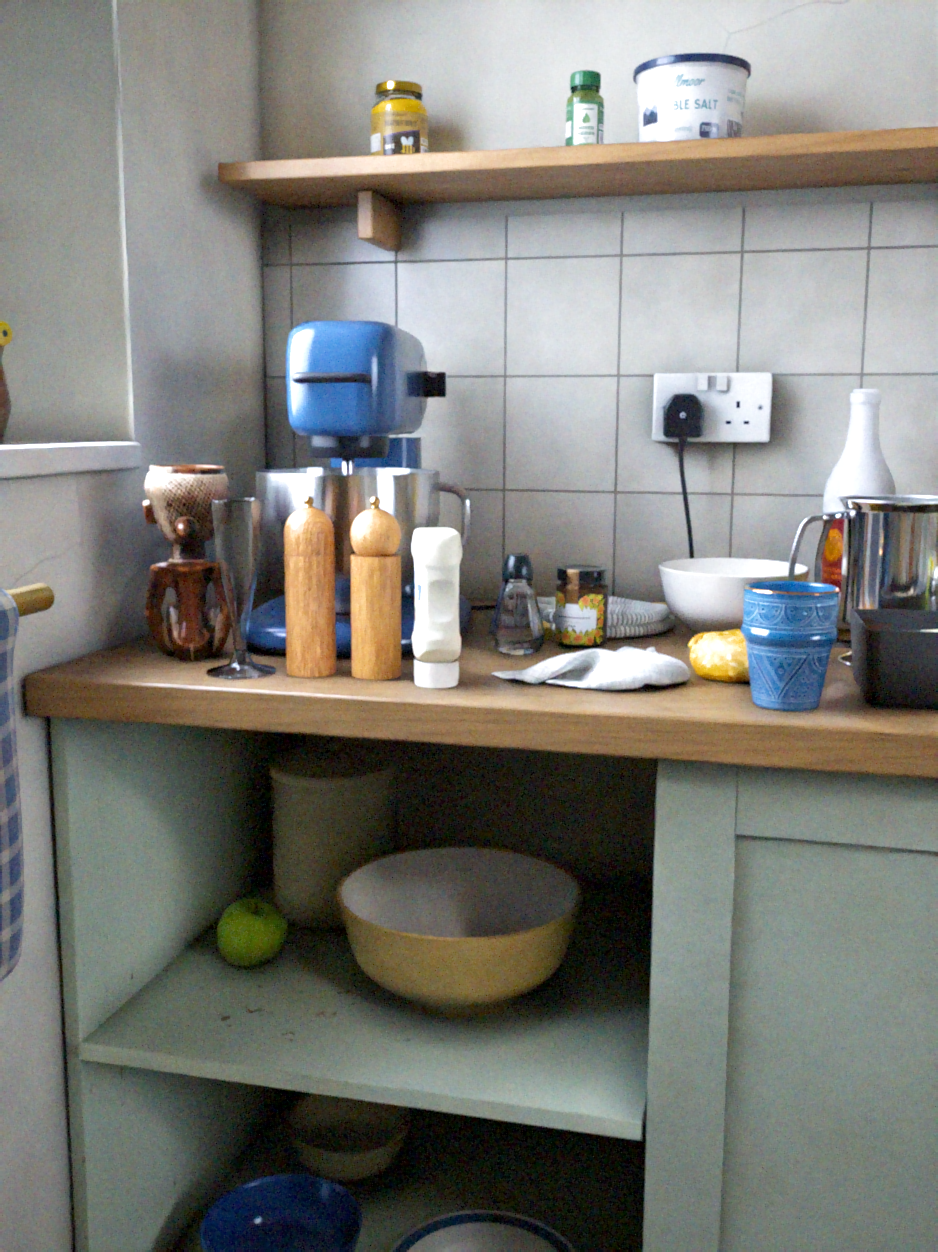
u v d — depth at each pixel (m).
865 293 1.519
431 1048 1.279
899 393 1.527
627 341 1.598
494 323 1.637
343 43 1.640
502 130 1.607
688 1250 1.153
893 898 1.063
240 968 1.463
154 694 1.158
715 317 1.567
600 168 1.402
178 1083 1.515
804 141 1.323
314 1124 1.733
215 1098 1.622
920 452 1.532
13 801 1.023
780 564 1.457
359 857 1.561
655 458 1.613
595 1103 1.178
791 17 1.503
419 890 1.512
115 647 1.338
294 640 1.185
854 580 1.236
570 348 1.618
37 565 1.214
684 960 1.110
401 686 1.150
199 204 1.514
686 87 1.384
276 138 1.680
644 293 1.584
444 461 1.683
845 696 1.116
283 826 1.571
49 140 1.357
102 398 1.388
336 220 1.678
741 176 1.446
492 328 1.639
